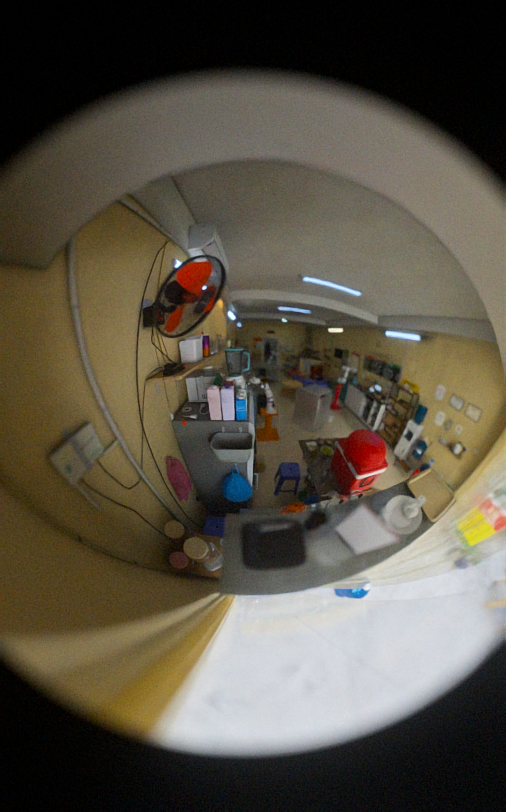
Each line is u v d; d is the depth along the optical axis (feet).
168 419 3.191
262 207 1.188
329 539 0.950
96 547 0.640
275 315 19.373
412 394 5.801
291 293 8.633
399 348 7.017
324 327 20.551
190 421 3.110
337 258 2.897
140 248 1.020
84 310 0.730
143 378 2.211
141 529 1.615
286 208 1.123
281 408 14.881
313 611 1.385
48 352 0.468
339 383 13.570
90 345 0.987
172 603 0.292
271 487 7.041
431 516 0.538
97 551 0.592
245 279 6.778
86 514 0.756
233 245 3.102
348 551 0.760
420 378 5.401
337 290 6.239
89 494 0.906
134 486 1.792
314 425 10.622
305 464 8.273
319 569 0.690
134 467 1.891
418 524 0.562
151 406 2.513
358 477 3.171
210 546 1.756
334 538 0.943
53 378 0.582
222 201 0.972
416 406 6.021
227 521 1.282
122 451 1.667
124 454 1.703
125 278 1.109
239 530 1.187
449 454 2.777
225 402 2.929
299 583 0.609
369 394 10.725
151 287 1.776
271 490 6.871
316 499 5.428
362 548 0.636
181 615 0.201
